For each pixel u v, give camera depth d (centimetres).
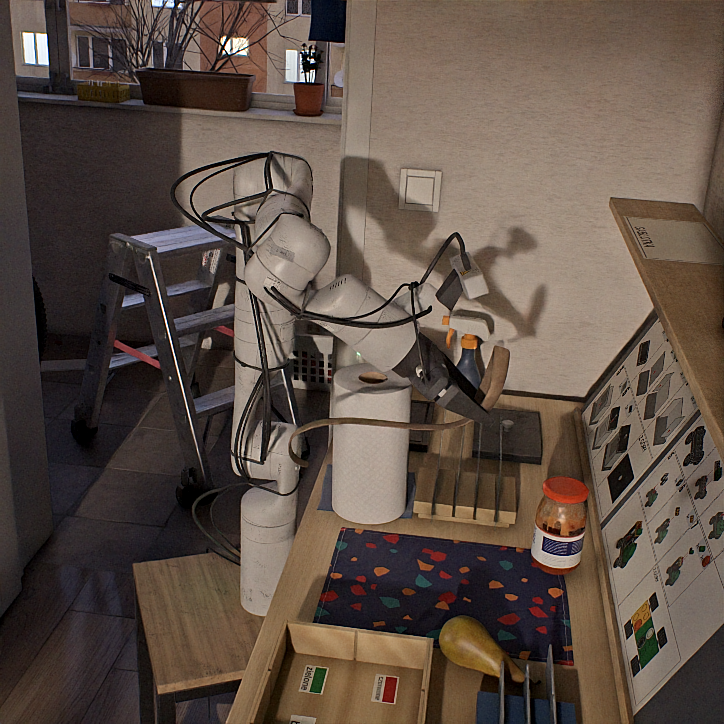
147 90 378.1
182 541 280.7
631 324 204.6
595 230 198.3
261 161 134.6
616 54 185.3
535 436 185.1
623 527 148.1
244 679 120.9
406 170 197.9
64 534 280.9
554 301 205.0
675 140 189.7
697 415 146.5
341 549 148.6
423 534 153.9
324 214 390.2
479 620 134.2
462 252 110.7
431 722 115.6
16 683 223.0
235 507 299.4
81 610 248.8
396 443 151.4
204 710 218.2
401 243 204.8
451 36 188.1
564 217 198.2
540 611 136.8
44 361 395.0
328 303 110.2
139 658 176.8
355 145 198.4
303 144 380.8
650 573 132.2
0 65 225.2
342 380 151.2
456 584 141.7
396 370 115.3
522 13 184.8
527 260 202.5
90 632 241.0
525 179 196.4
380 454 150.8
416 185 198.6
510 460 178.2
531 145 193.7
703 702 105.2
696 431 143.6
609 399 185.5
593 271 201.5
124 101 385.5
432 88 192.2
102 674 227.2
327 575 142.1
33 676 225.4
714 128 187.9
